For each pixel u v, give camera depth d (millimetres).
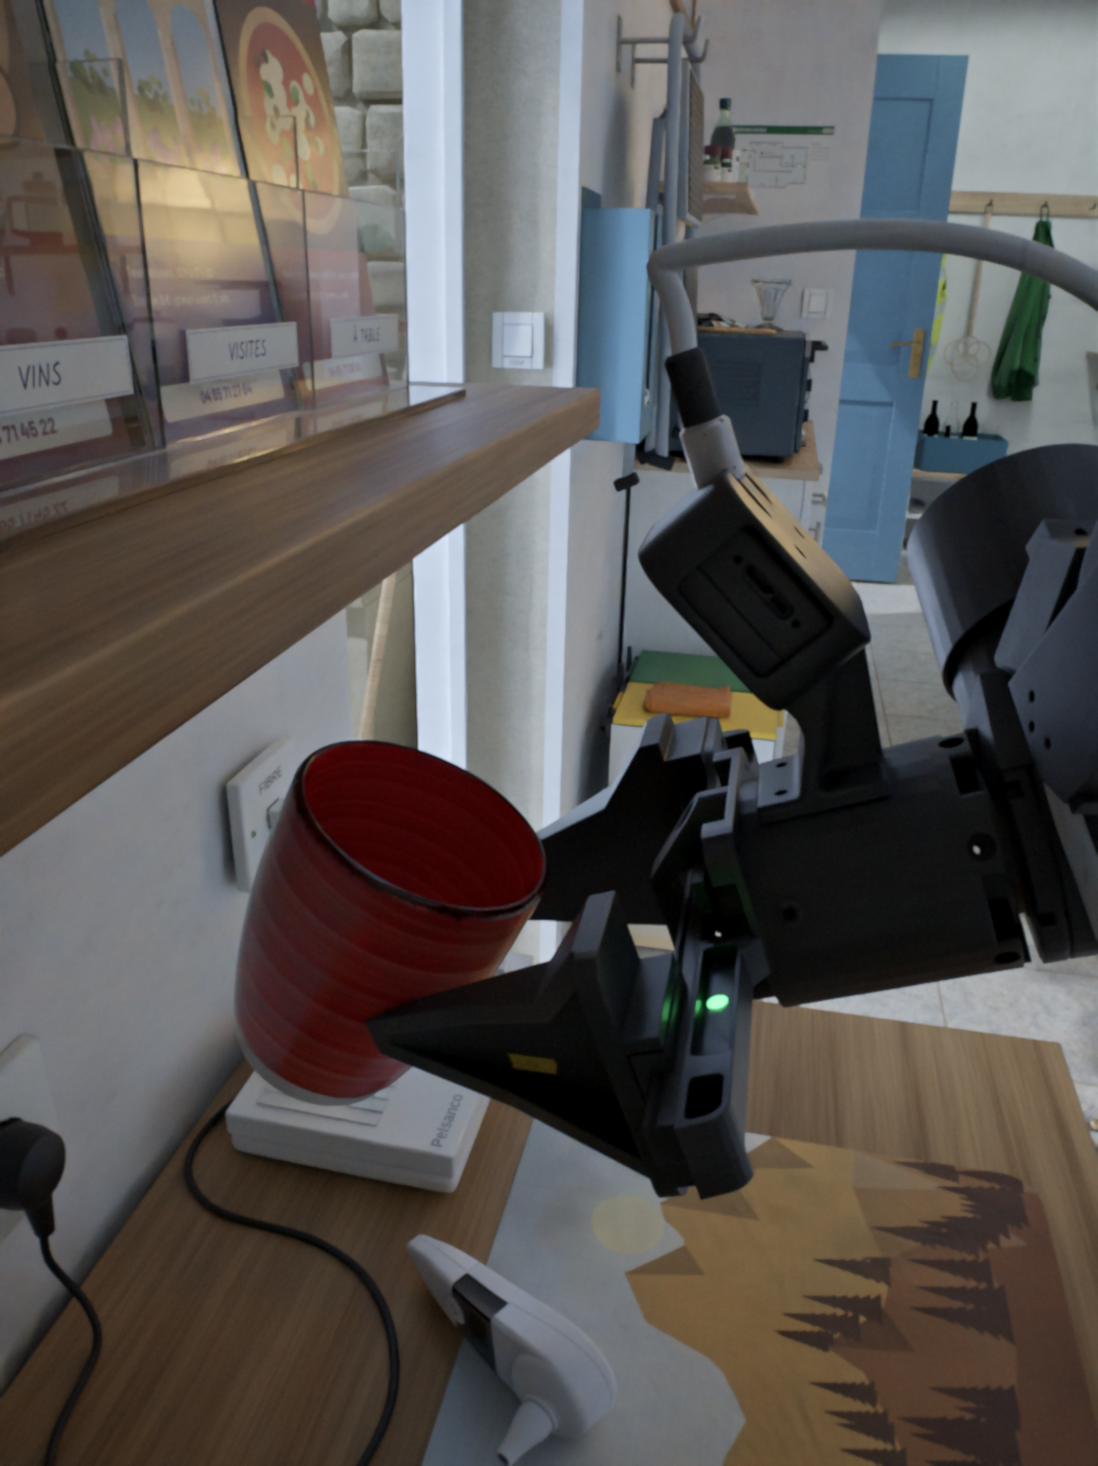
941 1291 543
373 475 306
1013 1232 579
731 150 2453
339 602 251
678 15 1598
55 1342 507
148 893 596
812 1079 697
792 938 235
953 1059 716
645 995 216
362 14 2131
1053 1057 719
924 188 4132
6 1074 472
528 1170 617
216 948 683
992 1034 741
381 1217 586
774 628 217
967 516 258
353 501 270
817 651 215
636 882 316
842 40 2703
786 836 238
